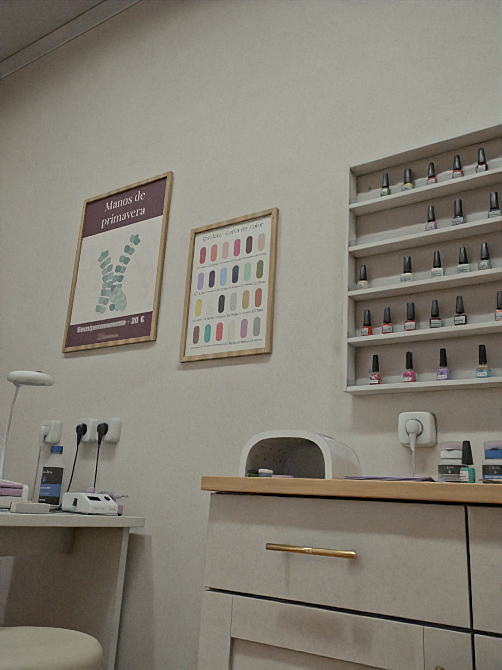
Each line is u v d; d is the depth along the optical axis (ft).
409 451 4.587
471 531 3.004
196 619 5.243
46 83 9.212
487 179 4.691
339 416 4.990
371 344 4.933
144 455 6.086
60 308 7.523
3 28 9.205
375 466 4.705
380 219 5.250
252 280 5.871
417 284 4.708
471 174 4.702
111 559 5.668
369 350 4.975
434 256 4.765
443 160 5.060
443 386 4.417
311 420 5.127
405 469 4.568
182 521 5.604
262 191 6.141
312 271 5.531
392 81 5.595
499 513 2.955
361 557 3.277
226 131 6.680
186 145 6.999
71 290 7.403
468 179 4.707
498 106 4.934
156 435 6.068
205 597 3.757
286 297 5.618
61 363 7.223
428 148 5.030
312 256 5.576
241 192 6.304
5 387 7.727
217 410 5.719
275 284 5.731
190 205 6.690
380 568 3.205
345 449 4.092
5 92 9.887
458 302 4.547
